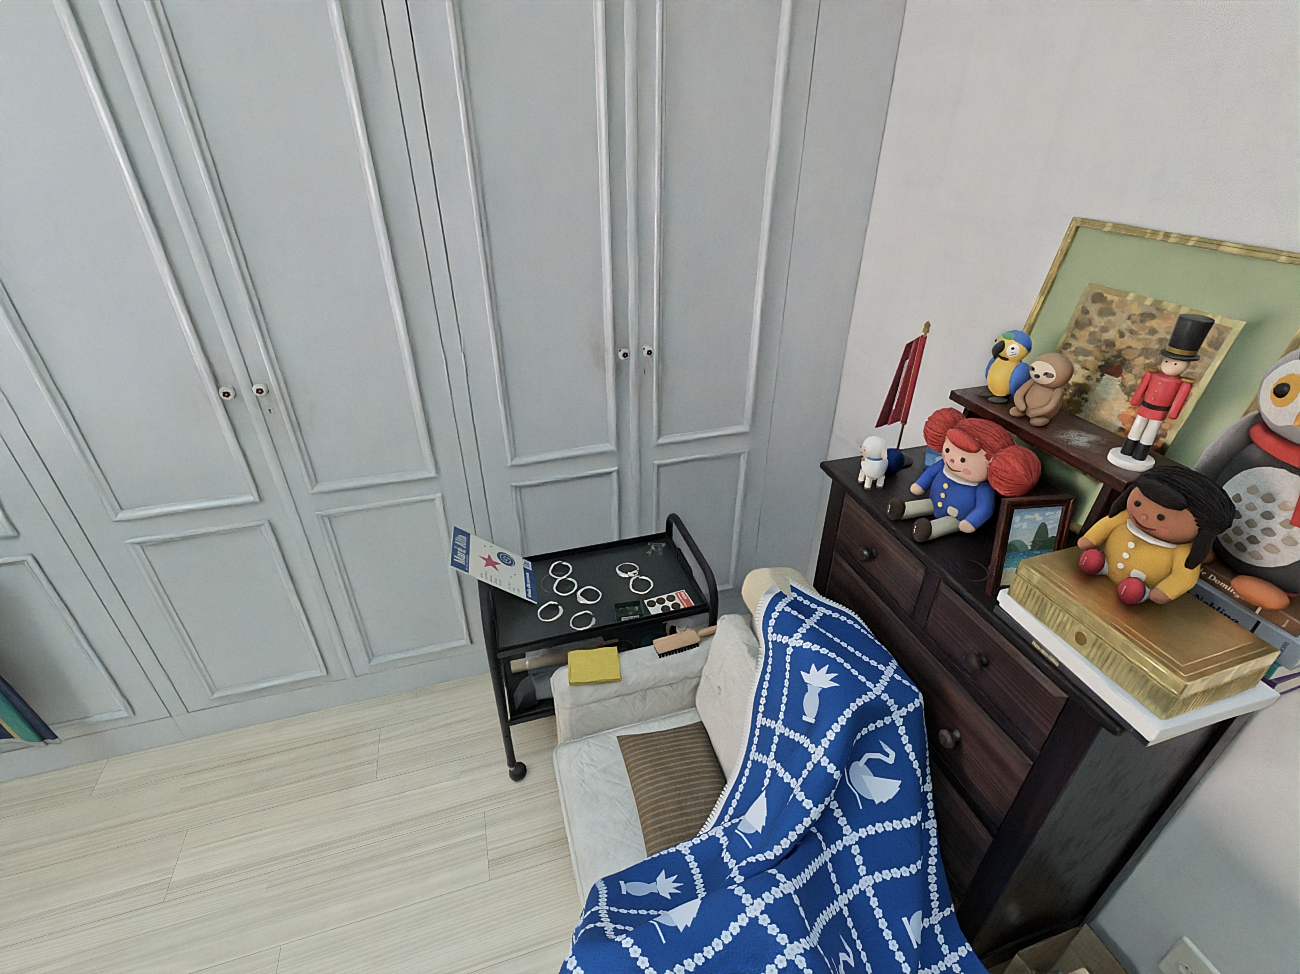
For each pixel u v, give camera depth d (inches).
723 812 49.57
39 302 51.01
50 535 60.25
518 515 74.69
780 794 42.50
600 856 51.42
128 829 67.48
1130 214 43.06
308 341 58.59
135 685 71.08
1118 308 43.57
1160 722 29.98
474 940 58.65
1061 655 34.55
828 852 41.85
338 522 68.64
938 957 44.16
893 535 47.90
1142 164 41.85
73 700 69.68
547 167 57.36
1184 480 31.18
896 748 43.58
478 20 50.50
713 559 88.87
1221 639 31.04
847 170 66.16
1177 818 46.25
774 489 85.72
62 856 65.00
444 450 68.18
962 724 43.86
